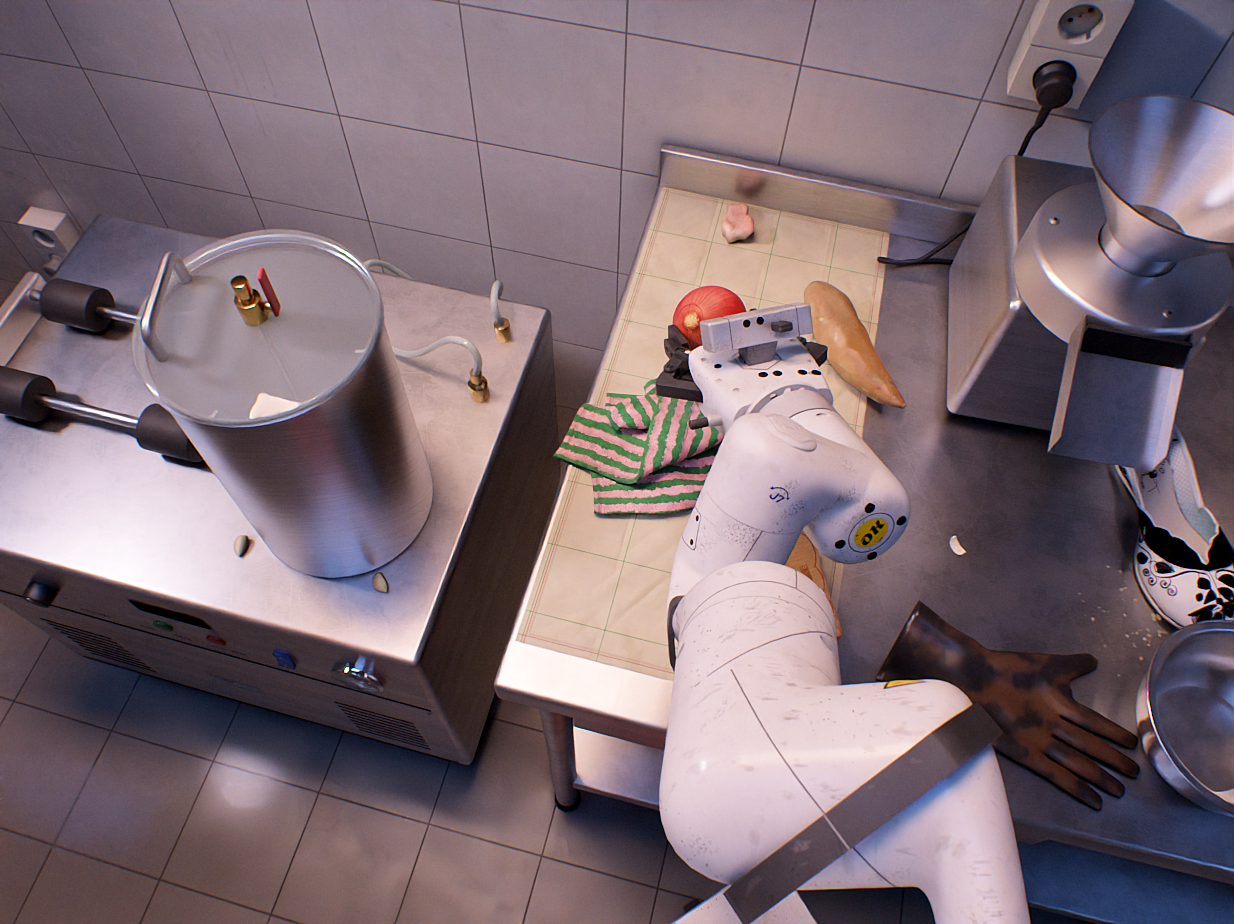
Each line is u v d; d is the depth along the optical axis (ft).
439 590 3.496
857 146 3.519
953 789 1.139
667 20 3.267
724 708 1.292
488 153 4.031
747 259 3.677
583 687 2.788
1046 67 2.901
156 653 4.405
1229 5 2.726
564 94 3.658
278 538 3.234
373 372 2.750
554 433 4.992
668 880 4.920
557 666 2.819
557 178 4.056
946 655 2.855
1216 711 2.788
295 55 3.822
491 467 3.786
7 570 3.728
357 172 4.340
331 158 4.301
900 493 2.057
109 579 3.481
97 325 3.987
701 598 1.576
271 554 3.548
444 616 3.564
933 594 2.971
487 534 3.969
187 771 5.132
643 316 3.516
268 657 3.826
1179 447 3.163
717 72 3.398
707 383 2.490
